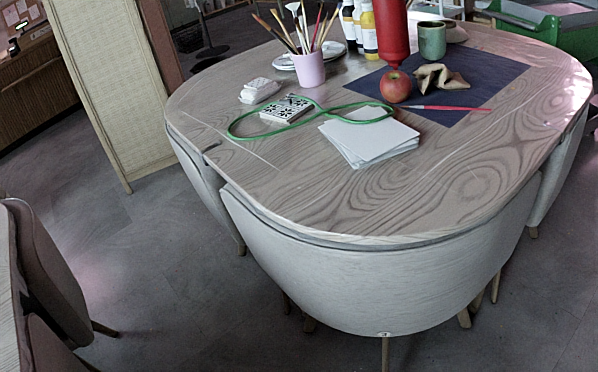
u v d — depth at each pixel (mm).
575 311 1008
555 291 1098
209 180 889
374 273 569
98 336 1338
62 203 2215
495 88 776
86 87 1711
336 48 1051
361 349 1140
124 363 1224
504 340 1026
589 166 1524
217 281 1486
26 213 823
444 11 2693
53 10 1429
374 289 599
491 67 865
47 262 750
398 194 573
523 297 1125
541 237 1298
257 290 1416
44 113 3431
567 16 1119
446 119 709
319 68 908
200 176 882
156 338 1304
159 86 1862
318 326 1243
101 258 1718
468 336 1078
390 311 646
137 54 1734
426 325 709
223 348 1234
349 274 585
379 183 602
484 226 541
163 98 1904
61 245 1862
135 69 1771
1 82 2968
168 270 1581
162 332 1323
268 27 841
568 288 1087
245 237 827
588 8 1371
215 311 1369
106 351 1275
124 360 1235
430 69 786
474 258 581
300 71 912
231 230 998
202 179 885
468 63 903
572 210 1352
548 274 1161
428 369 1028
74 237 1897
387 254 537
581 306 1013
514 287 1168
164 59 1938
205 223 1783
